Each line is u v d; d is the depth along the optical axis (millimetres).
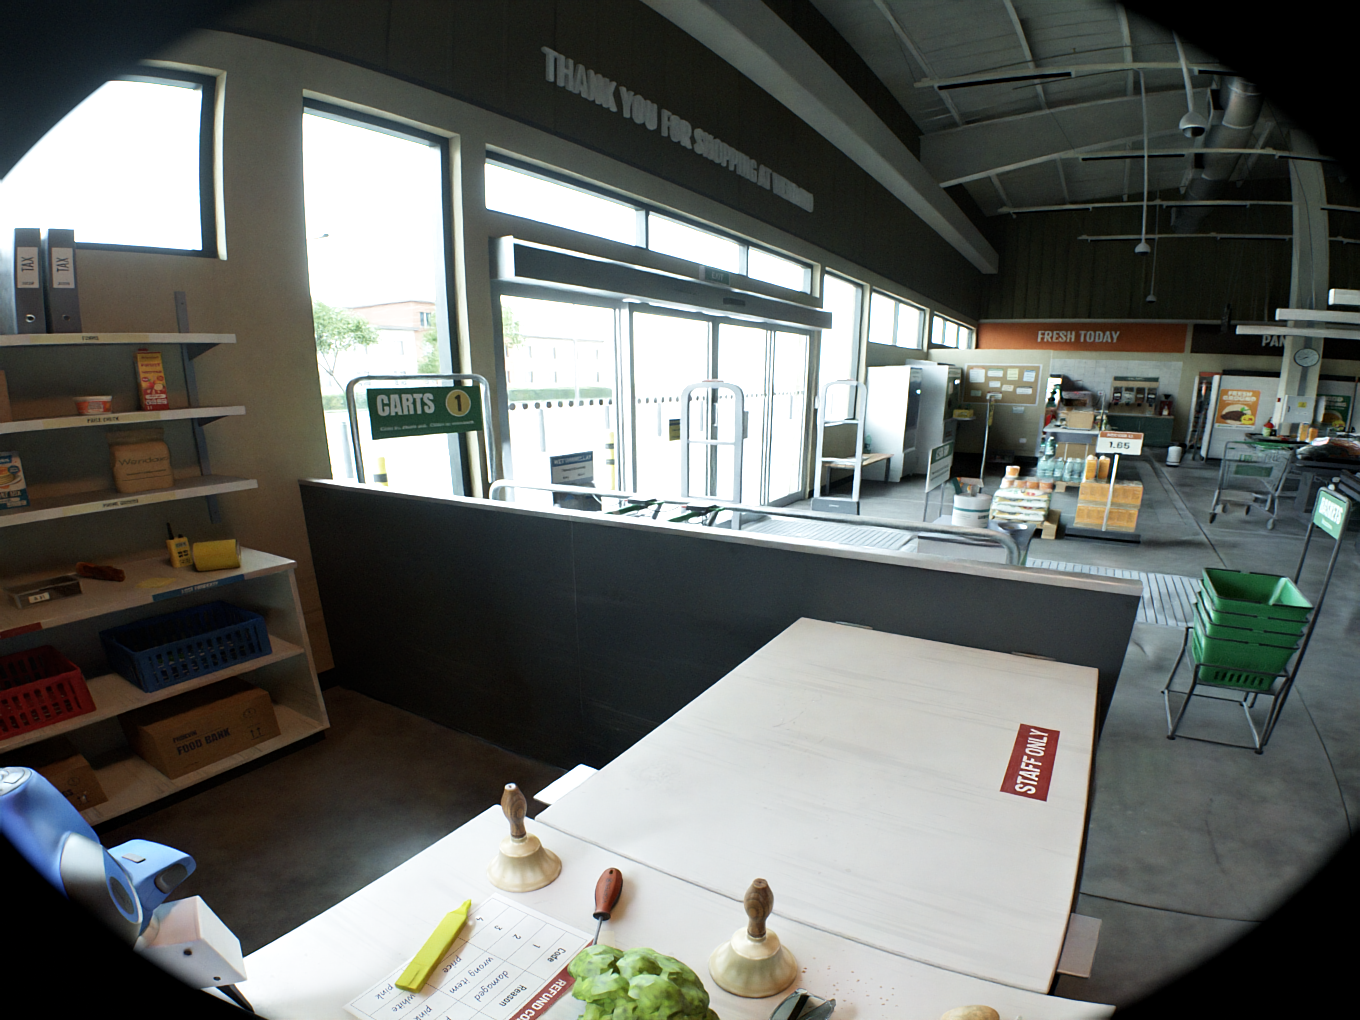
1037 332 13724
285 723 2255
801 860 739
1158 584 4074
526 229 3215
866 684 1198
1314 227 8321
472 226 2942
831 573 1483
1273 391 9683
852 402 8138
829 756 964
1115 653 1225
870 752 973
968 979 549
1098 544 5121
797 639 1409
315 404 2490
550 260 3187
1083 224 12745
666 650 1784
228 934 462
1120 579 1217
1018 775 898
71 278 1528
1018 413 10213
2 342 1418
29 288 1447
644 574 1752
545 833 788
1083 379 13551
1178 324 12349
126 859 430
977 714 1079
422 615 2300
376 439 2605
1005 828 782
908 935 615
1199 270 11932
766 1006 531
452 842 765
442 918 628
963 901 660
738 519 3872
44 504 1655
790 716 1085
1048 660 1283
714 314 4928
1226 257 11633
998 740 995
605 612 1859
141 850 447
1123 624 1205
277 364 2336
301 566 2548
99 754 1963
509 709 2198
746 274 5316
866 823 805
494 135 2925
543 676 2064
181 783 1850
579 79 3217
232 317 2167
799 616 1553
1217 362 12202
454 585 2164
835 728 1045
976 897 665
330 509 2418
